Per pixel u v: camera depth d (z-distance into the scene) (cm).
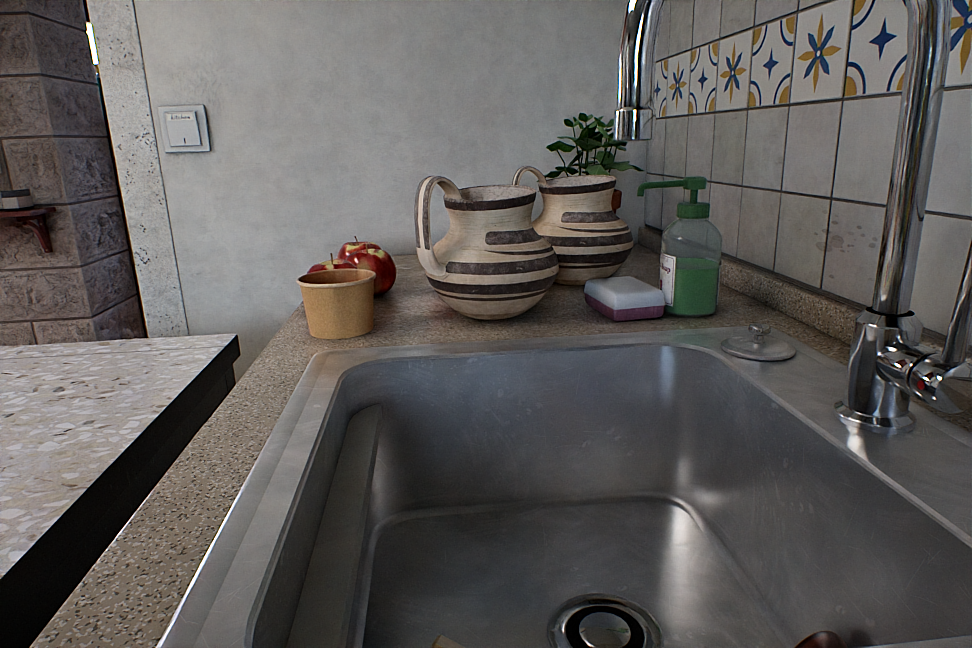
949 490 36.8
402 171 119.9
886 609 38.1
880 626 38.6
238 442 46.8
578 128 120.5
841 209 65.0
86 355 84.3
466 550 60.7
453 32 113.8
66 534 47.3
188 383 72.9
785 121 74.2
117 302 287.6
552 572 57.2
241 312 124.7
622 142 102.9
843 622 42.1
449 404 64.7
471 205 70.9
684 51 102.5
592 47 116.6
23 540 43.9
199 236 119.9
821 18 66.2
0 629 39.6
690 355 64.2
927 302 54.1
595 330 71.3
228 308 124.3
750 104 82.0
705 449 63.4
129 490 59.4
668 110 110.0
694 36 97.8
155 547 34.6
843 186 64.4
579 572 57.1
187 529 36.2
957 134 50.0
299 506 38.7
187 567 32.9
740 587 54.4
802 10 70.0
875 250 60.2
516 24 114.4
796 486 47.7
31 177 247.6
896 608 37.3
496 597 54.3
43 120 242.4
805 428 46.7
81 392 71.2
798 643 44.0
